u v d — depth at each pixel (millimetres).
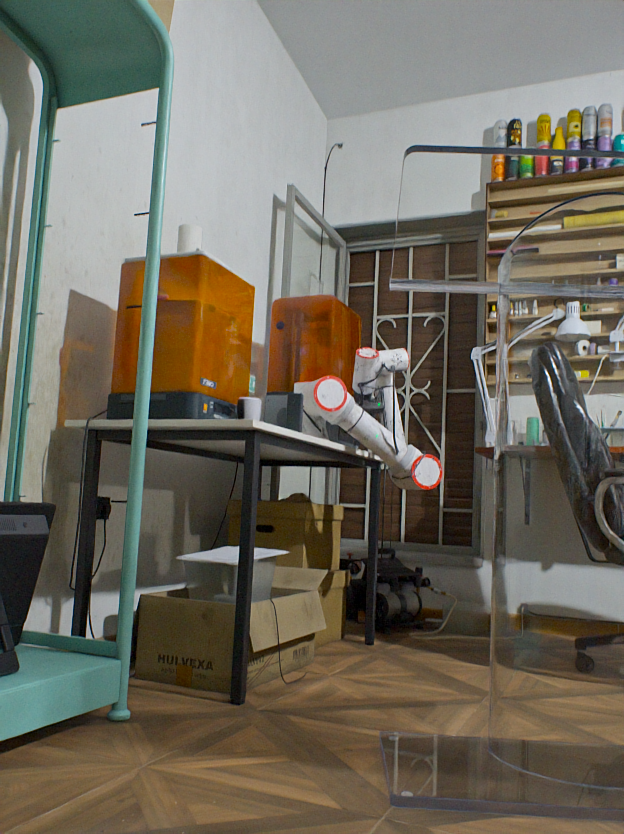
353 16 3362
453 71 3640
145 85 1950
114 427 2101
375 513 2905
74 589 2139
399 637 3076
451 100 3831
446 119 3830
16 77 2032
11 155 2015
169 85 1888
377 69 3678
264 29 3402
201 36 2904
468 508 3773
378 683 2218
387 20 3366
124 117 2464
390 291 4082
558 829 1224
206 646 2042
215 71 3002
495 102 3738
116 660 1716
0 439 1981
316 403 2397
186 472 2807
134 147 2514
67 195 2216
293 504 2740
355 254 4191
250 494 1954
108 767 1406
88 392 2301
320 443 2309
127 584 1742
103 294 2366
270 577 2624
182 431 2067
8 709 1410
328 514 2895
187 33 2813
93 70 2015
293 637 2233
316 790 1342
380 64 3642
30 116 2079
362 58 3614
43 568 2125
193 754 1504
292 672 2311
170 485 2709
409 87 3782
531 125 3652
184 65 2794
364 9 3317
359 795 1328
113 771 1387
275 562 2750
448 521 3800
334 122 4084
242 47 3210
